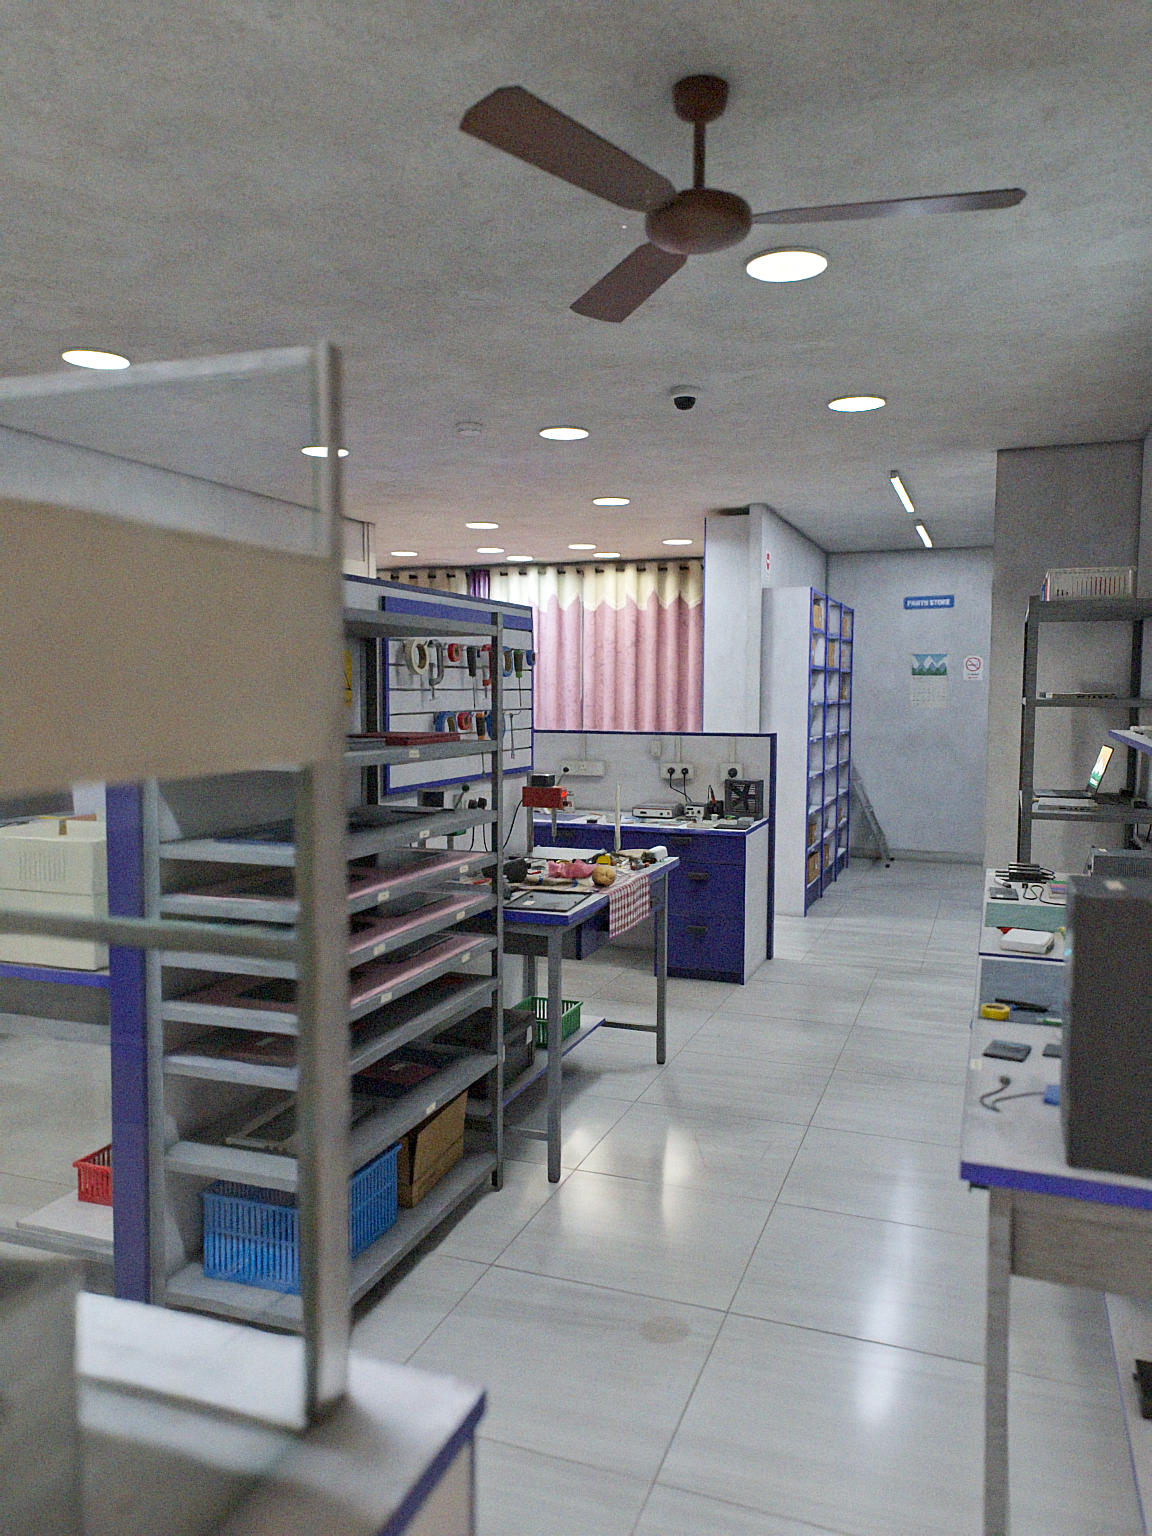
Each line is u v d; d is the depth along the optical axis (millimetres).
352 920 2876
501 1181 3319
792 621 7167
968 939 6650
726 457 5738
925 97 2272
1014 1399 2373
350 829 2755
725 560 7369
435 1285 2793
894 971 5886
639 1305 2708
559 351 3947
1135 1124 1628
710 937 5610
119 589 802
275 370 1064
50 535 744
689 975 5711
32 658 733
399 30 2047
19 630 723
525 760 4472
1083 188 2684
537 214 2817
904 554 9516
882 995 5425
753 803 5992
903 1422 2294
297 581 1001
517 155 1951
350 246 3029
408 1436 1066
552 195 2709
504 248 3033
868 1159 3545
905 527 8223
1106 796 5040
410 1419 1090
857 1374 2449
